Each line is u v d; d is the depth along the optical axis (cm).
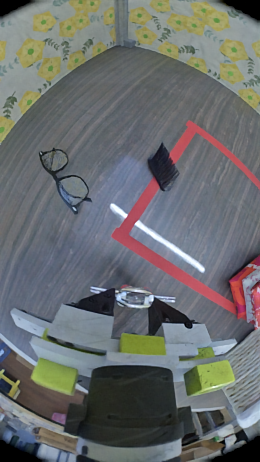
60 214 25.1
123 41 22.8
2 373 97.9
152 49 24.5
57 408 106.5
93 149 25.1
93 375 6.3
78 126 25.1
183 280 25.2
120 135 25.1
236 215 25.2
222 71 20.9
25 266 25.1
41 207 25.1
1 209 25.1
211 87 25.1
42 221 25.1
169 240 25.2
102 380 5.6
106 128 25.1
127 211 25.1
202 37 13.2
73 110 25.0
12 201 25.1
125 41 22.6
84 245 25.1
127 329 25.2
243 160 25.2
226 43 11.3
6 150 25.0
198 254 25.2
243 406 8.1
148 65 25.0
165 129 25.1
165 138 25.1
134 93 25.1
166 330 9.8
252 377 13.2
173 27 13.4
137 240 25.2
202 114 25.1
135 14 11.5
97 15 10.3
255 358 17.1
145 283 25.2
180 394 25.3
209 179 25.2
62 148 25.1
